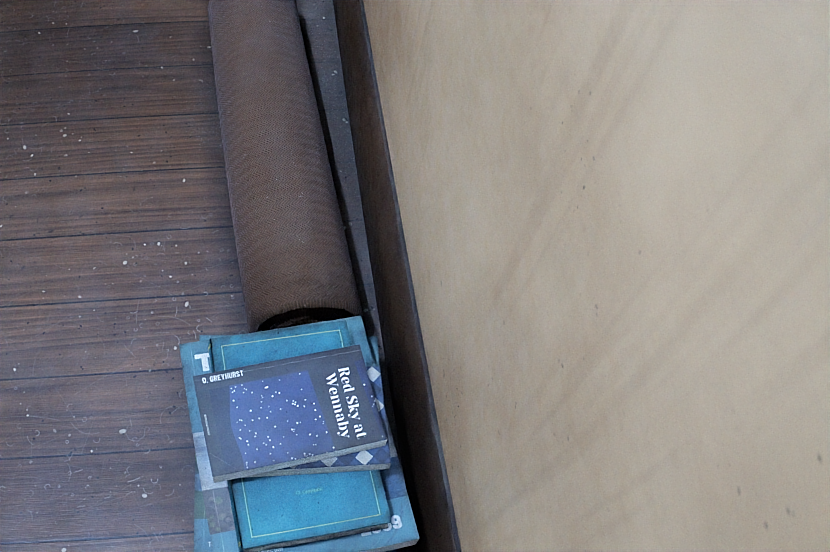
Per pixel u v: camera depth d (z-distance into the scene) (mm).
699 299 373
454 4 733
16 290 1026
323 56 1336
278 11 1215
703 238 366
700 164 364
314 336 898
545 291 564
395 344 1010
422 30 857
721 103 343
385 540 829
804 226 295
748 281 334
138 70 1250
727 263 348
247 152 1080
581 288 505
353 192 1210
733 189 340
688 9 360
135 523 915
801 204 296
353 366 851
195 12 1336
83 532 895
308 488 813
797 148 295
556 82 520
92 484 926
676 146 383
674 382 399
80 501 912
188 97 1241
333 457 816
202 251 1112
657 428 418
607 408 477
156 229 1115
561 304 537
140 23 1302
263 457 784
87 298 1043
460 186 753
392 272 1017
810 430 296
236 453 781
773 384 319
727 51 334
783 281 310
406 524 841
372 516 811
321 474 823
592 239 484
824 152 280
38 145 1145
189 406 859
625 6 420
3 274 1033
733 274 344
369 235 1149
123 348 1020
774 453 320
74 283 1049
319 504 807
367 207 1153
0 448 920
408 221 979
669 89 385
